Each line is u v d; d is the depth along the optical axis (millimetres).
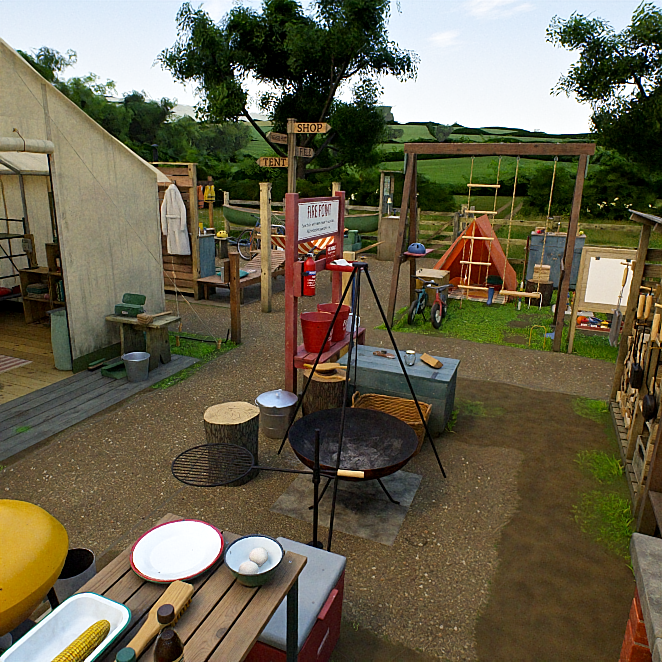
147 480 3062
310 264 3657
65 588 1943
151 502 2859
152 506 2826
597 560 2508
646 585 1277
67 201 4305
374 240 13018
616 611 2212
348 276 4840
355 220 11613
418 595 2270
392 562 2460
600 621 2160
